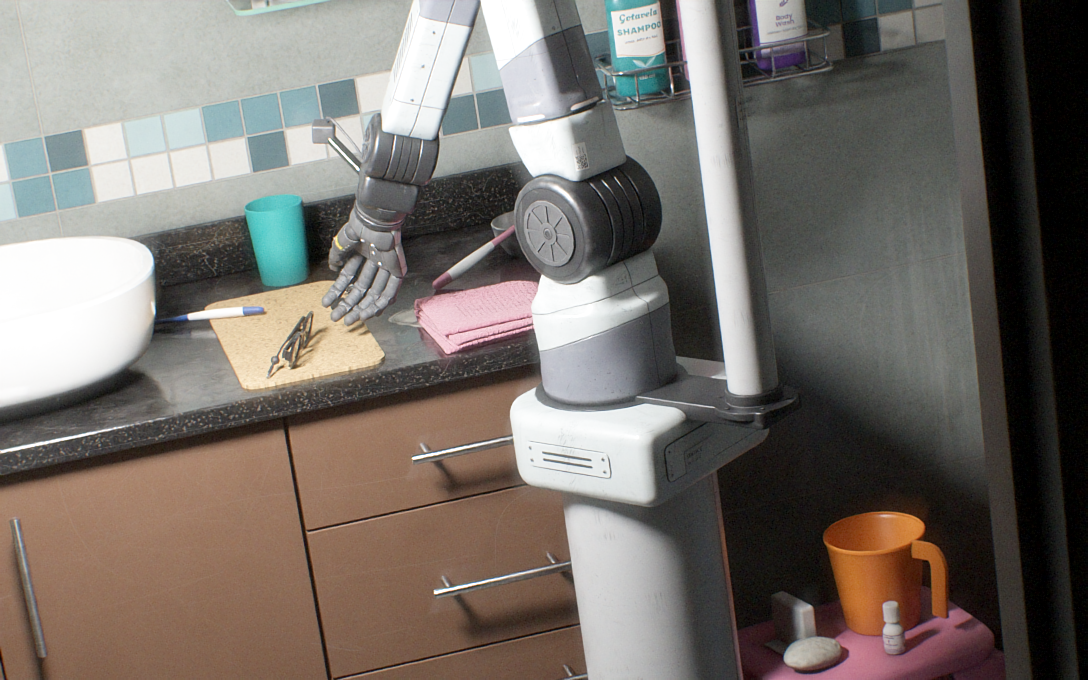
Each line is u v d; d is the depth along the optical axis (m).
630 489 3.172
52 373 3.430
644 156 4.019
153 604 3.502
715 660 3.316
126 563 3.480
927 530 4.280
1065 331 1.443
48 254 3.695
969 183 1.471
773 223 4.090
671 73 3.859
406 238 3.955
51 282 3.702
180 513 3.478
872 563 3.844
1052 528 1.493
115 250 3.656
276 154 3.900
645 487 3.160
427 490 3.542
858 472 4.228
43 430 3.431
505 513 3.574
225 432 3.463
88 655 3.501
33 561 3.453
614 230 3.176
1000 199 1.453
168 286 3.899
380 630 3.579
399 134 3.359
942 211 4.144
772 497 4.208
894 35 4.053
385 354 3.522
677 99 3.868
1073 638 1.496
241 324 3.691
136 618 3.502
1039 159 1.414
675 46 3.985
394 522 3.544
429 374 3.480
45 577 3.462
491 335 3.501
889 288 4.158
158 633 3.514
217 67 3.849
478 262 3.750
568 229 3.166
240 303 3.773
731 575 4.227
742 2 3.989
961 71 1.449
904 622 3.889
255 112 3.877
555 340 3.221
